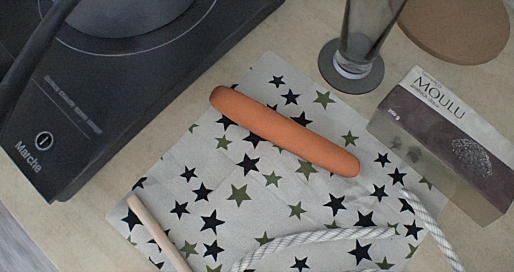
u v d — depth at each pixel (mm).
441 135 463
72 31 484
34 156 425
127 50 477
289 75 540
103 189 477
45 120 441
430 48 558
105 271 443
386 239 470
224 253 456
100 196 473
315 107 524
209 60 503
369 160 504
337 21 577
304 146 476
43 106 447
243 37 533
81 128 440
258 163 495
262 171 491
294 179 490
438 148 457
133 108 451
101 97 454
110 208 469
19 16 491
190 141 502
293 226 471
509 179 448
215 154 496
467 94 546
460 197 469
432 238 473
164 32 488
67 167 423
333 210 480
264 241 463
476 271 459
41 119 441
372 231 461
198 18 497
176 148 498
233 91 501
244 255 457
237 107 492
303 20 575
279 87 533
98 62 470
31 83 457
